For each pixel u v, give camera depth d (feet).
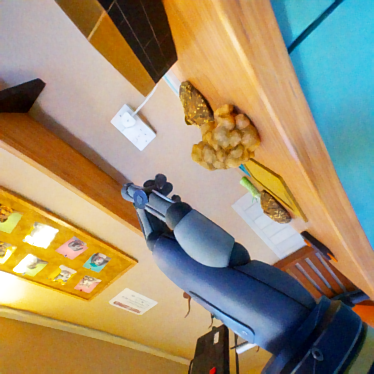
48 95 1.804
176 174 2.392
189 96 0.965
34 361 3.311
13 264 2.809
